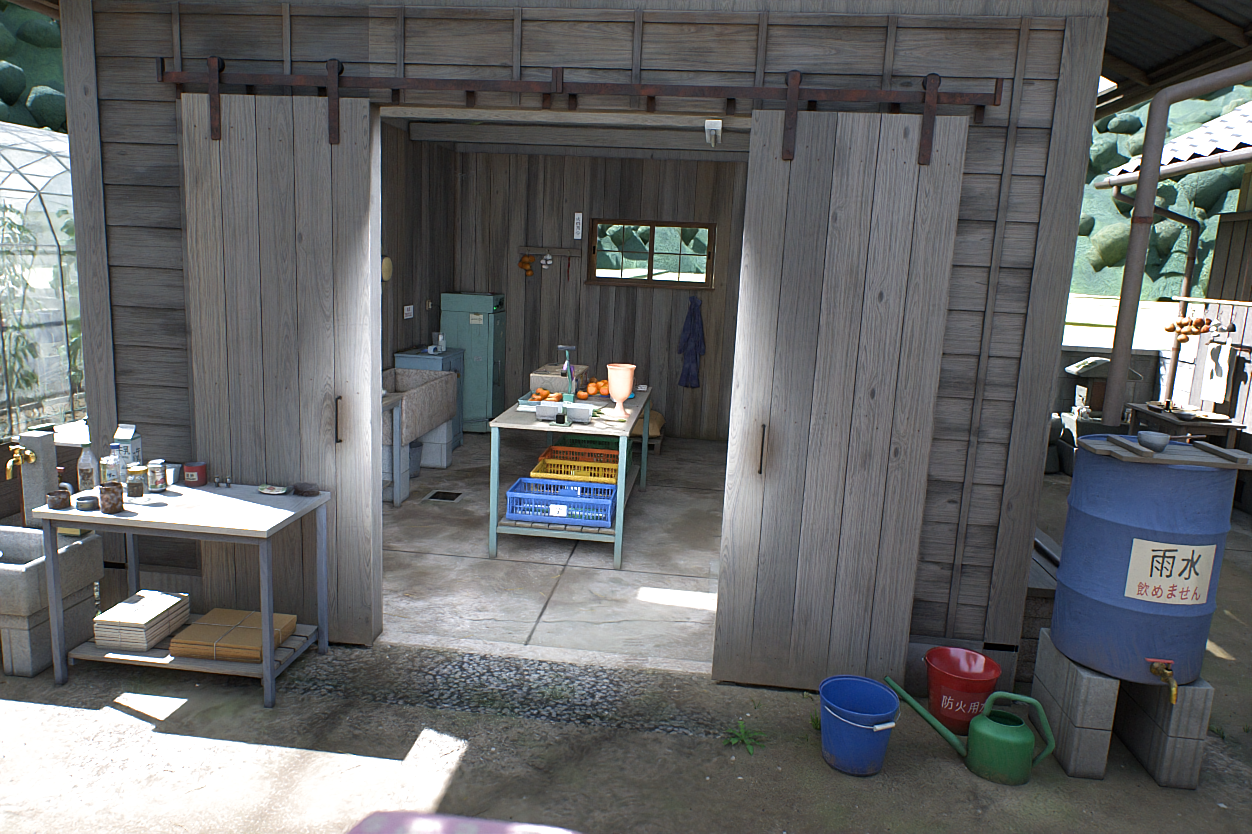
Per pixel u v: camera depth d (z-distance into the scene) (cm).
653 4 308.6
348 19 321.9
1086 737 288.6
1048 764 298.8
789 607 333.9
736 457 325.9
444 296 765.7
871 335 312.1
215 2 326.7
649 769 284.8
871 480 321.4
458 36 318.1
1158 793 285.0
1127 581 277.0
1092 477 285.4
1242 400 631.5
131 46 332.8
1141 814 273.3
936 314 308.1
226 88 331.5
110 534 370.7
